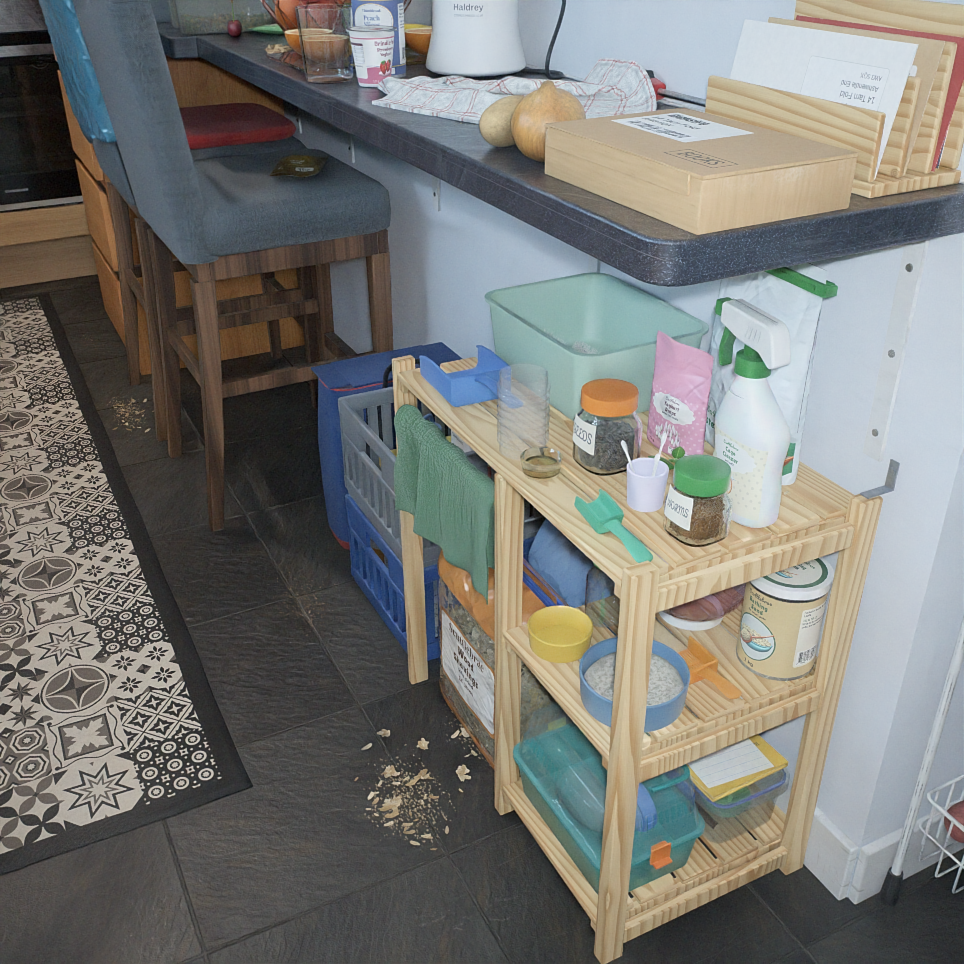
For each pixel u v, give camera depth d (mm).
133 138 1834
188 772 1527
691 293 1331
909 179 902
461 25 1428
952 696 1158
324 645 1786
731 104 1015
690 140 884
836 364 1130
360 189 1923
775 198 820
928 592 1094
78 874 1373
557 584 1544
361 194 1919
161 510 2178
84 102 2097
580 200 890
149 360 2775
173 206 1772
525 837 1422
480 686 1488
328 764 1543
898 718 1186
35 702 1661
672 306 1346
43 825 1442
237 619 1851
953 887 1233
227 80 2549
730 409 1038
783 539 1075
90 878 1368
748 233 812
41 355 2902
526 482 1150
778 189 817
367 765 1541
